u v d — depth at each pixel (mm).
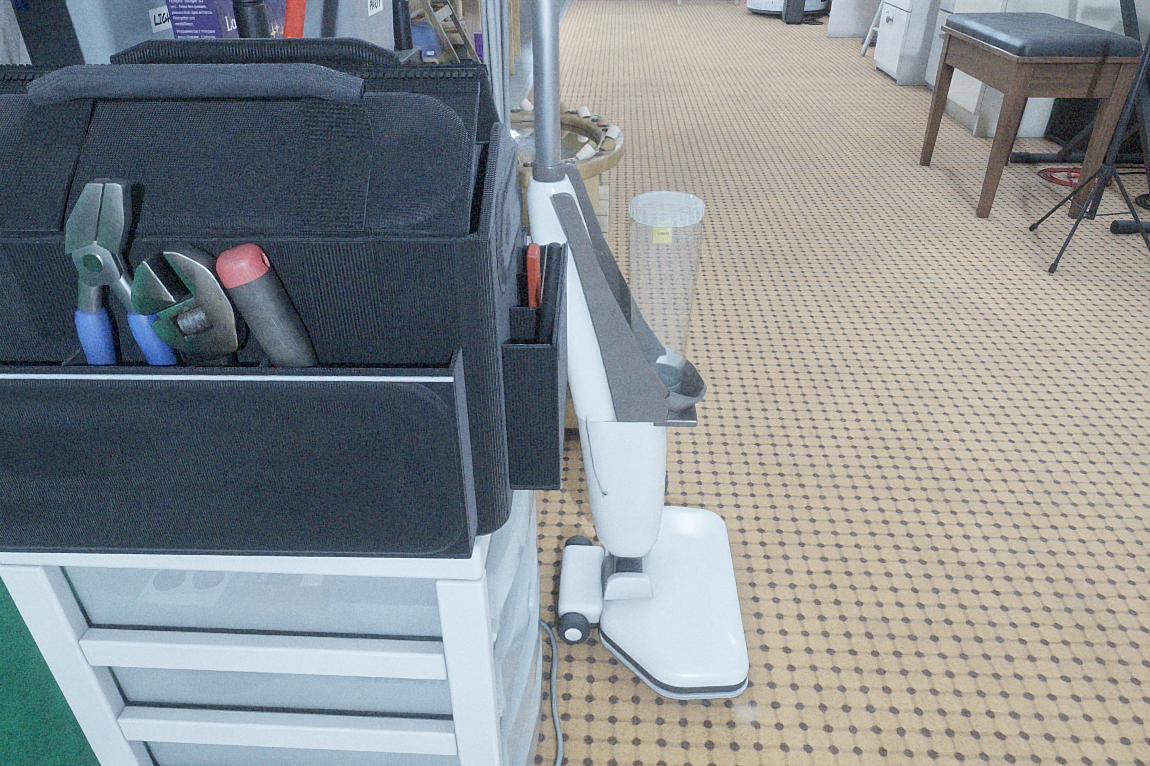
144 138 460
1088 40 2091
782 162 2857
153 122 465
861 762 894
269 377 449
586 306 826
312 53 527
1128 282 1964
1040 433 1427
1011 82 2164
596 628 1061
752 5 6099
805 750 907
